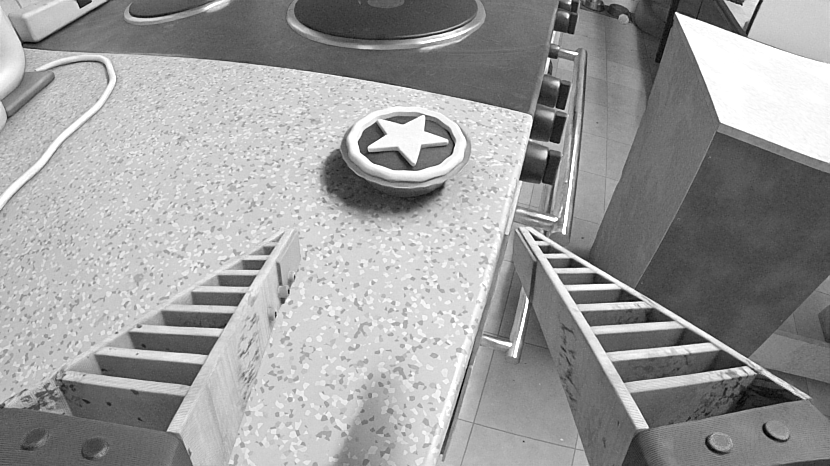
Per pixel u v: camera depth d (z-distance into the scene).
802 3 0.934
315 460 0.170
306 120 0.307
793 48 1.012
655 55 2.427
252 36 0.406
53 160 0.283
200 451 0.071
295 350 0.201
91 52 0.412
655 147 0.923
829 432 0.059
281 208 0.254
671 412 0.077
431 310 0.216
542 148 0.396
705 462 0.057
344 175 0.272
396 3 0.441
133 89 0.340
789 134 0.585
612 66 2.265
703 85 0.664
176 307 0.101
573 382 0.095
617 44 2.462
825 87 0.721
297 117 0.309
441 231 0.247
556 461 1.029
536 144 0.399
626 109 1.996
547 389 1.151
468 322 0.213
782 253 0.689
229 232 0.242
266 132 0.298
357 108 0.316
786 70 0.751
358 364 0.198
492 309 1.303
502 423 1.093
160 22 0.444
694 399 0.076
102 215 0.248
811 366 1.053
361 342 0.205
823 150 0.567
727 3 1.244
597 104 2.002
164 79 0.348
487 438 1.068
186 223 0.246
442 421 0.183
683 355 0.083
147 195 0.259
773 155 0.577
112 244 0.234
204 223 0.246
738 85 0.669
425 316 0.214
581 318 0.097
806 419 0.062
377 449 0.174
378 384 0.192
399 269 0.231
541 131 0.436
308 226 0.247
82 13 0.483
